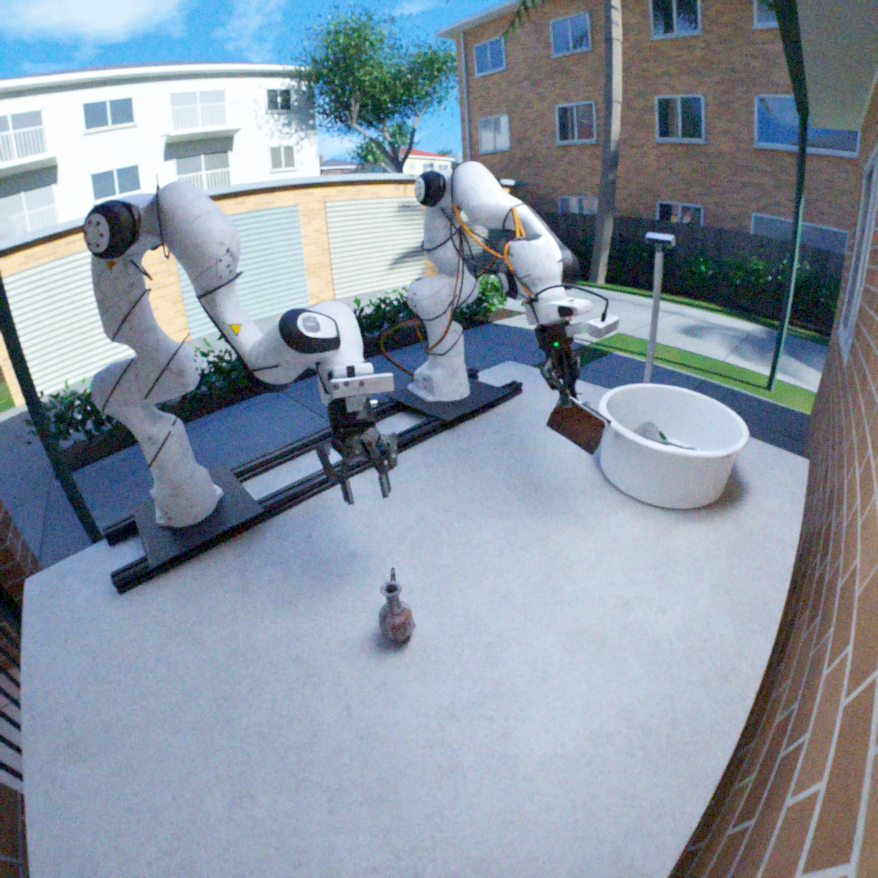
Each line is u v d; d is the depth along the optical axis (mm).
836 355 1932
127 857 298
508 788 429
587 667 584
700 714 473
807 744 356
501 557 818
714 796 561
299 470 1133
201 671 584
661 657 576
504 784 435
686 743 439
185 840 336
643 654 587
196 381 782
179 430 808
